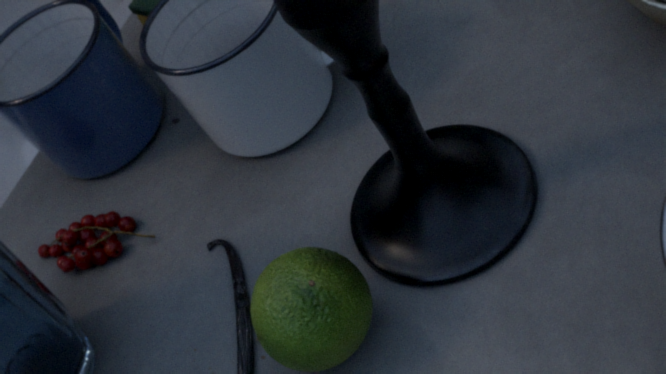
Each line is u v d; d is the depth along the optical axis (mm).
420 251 419
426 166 406
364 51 348
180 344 456
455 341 395
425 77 501
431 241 417
